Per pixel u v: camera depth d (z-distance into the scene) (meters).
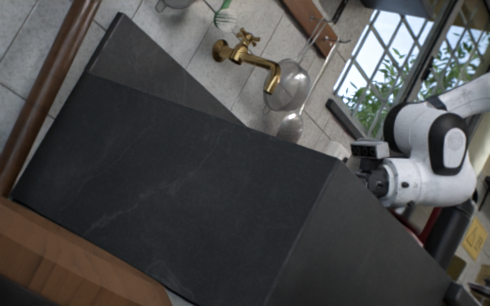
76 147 1.328
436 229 1.678
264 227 1.048
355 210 1.109
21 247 0.756
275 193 1.063
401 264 1.293
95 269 0.790
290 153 1.080
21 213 1.035
